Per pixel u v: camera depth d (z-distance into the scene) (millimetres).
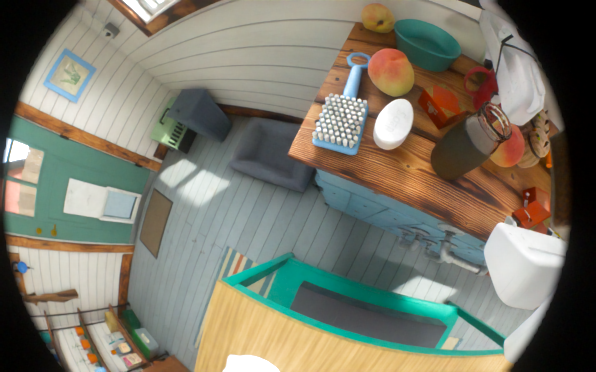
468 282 661
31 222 396
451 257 237
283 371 300
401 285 816
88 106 695
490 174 176
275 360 313
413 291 783
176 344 1141
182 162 1473
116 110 938
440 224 263
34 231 422
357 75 253
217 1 333
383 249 895
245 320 355
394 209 354
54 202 616
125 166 1218
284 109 1026
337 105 242
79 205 847
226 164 1307
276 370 299
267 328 338
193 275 1211
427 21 203
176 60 787
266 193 1164
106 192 1086
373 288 746
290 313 363
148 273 1381
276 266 727
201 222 1274
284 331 326
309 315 704
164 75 1030
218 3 355
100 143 906
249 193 1200
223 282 400
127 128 1103
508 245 68
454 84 217
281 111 1067
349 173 252
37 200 452
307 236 1035
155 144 1437
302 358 299
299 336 315
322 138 248
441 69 218
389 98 254
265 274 621
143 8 365
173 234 1346
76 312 715
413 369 213
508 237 70
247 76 803
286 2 322
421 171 220
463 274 689
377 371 241
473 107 199
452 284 703
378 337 587
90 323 861
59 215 672
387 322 595
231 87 975
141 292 1383
